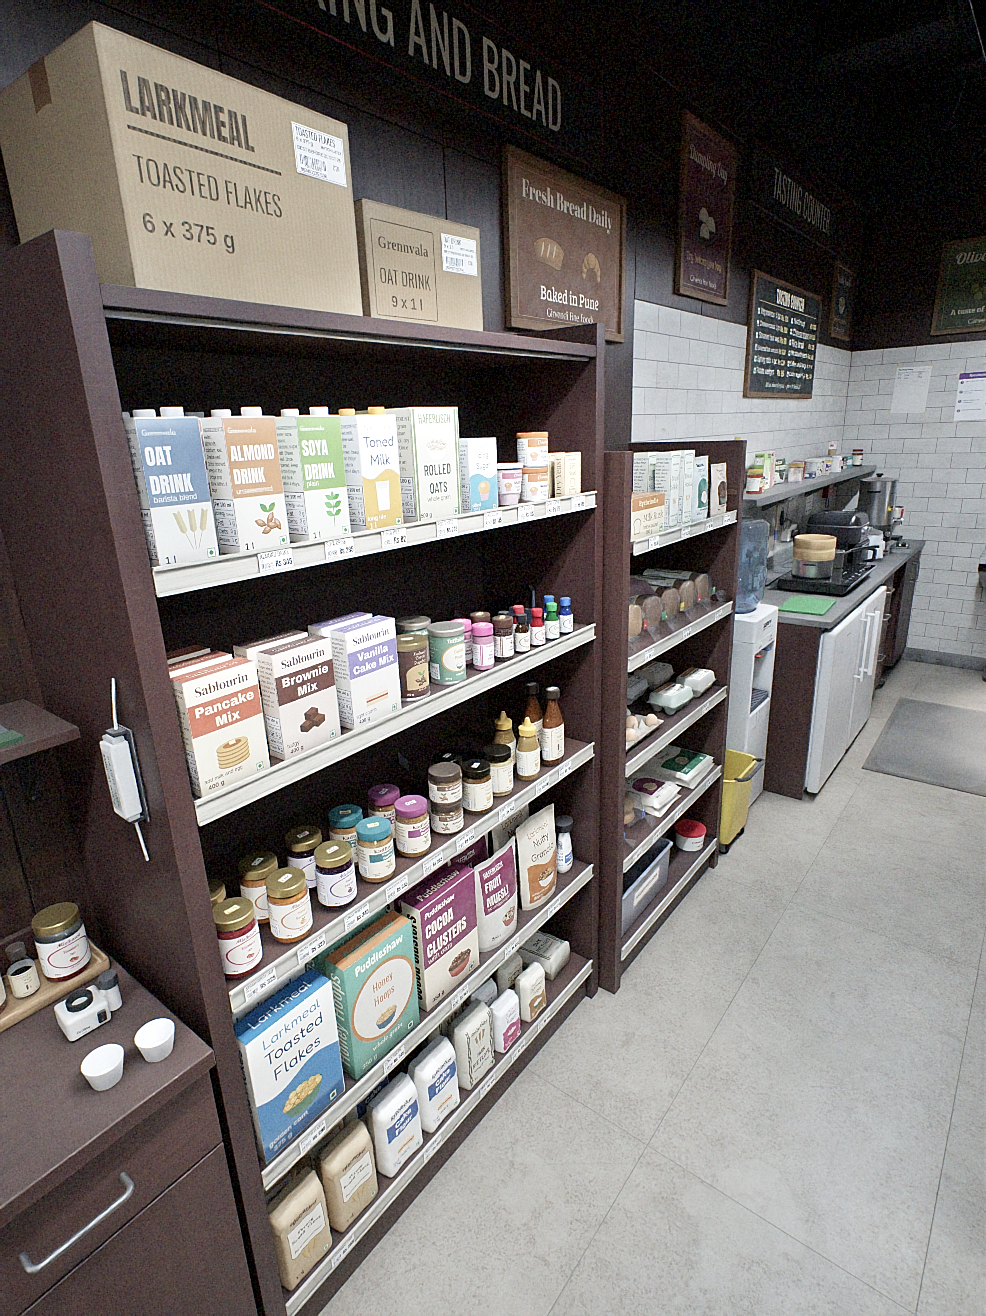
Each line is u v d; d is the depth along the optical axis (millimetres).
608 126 2266
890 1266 1531
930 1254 1550
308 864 1376
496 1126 1872
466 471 1434
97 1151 951
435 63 1650
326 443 1143
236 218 999
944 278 4570
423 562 1895
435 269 1391
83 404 852
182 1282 1130
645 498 1947
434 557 1926
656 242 2621
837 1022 2153
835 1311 1458
